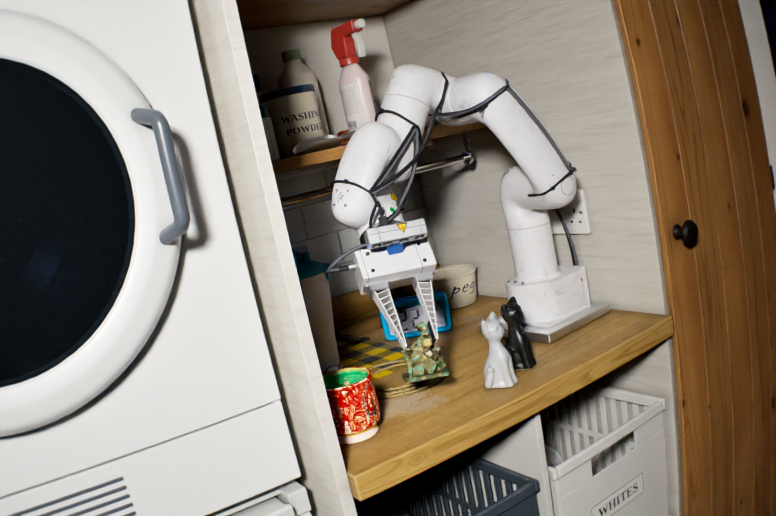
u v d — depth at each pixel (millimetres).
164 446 814
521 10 1283
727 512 1321
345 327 1613
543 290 1235
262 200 820
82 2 746
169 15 799
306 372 846
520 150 1109
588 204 1281
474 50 1429
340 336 1501
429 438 924
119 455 784
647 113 1122
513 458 1117
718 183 1239
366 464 887
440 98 1160
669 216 1156
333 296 1617
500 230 1520
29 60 688
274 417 884
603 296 1308
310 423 882
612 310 1284
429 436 930
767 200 1346
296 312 834
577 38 1189
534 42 1280
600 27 1137
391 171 1125
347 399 942
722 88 1250
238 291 855
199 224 828
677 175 1168
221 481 850
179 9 805
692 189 1193
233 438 857
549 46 1251
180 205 733
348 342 1471
